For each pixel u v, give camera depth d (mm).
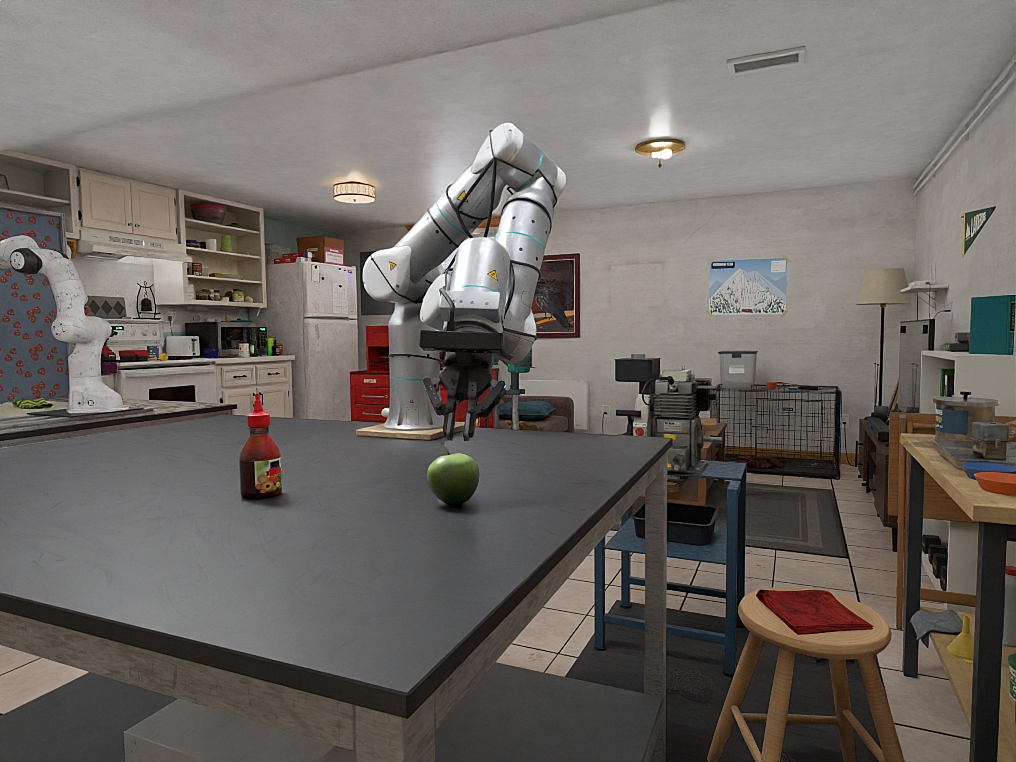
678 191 5177
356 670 458
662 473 1427
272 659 475
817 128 3612
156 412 2836
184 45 2169
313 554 704
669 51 2605
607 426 5931
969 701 1457
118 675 560
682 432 2161
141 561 687
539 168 1326
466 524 809
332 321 5910
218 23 2020
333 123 3439
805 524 3510
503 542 738
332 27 2054
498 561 676
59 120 2896
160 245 4755
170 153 3964
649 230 5653
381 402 3434
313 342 5709
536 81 2899
